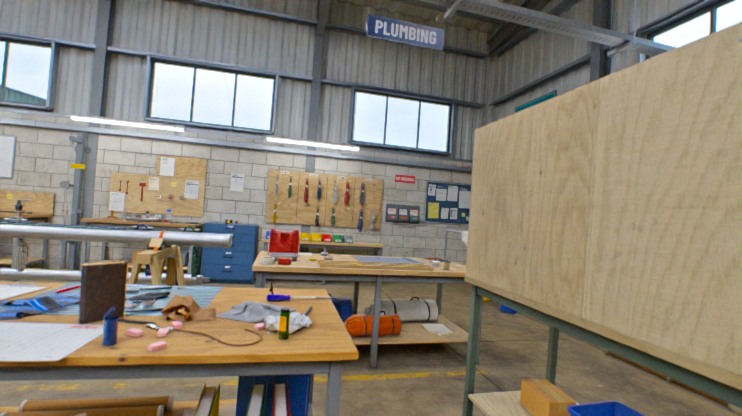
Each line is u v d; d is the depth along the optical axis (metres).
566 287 1.408
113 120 5.083
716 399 2.606
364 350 3.225
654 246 1.080
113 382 2.324
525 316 4.812
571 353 3.488
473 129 7.303
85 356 0.936
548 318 1.548
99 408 1.591
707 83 0.964
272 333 1.224
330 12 6.568
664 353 1.025
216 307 1.483
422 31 2.728
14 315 1.186
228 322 1.304
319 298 1.751
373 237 6.594
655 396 2.654
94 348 0.989
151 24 5.864
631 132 1.181
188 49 5.980
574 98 1.434
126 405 1.620
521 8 2.860
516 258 1.724
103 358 0.945
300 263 2.880
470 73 7.264
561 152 1.485
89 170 5.487
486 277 1.963
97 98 5.504
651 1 4.081
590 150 1.341
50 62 5.375
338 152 6.419
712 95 0.951
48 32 5.506
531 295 1.602
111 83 5.731
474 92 7.287
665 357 1.021
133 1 5.794
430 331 3.236
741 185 0.875
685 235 0.996
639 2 4.251
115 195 5.556
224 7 6.106
